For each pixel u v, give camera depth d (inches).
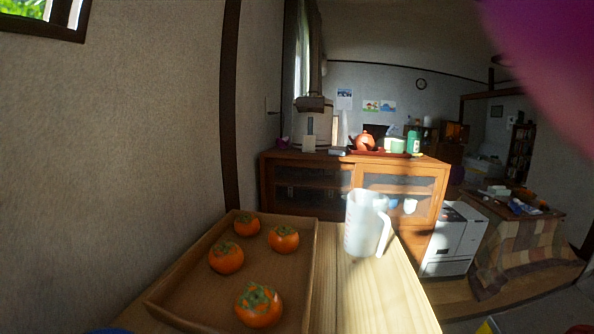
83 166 6.43
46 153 4.29
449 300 27.35
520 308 6.50
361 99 160.73
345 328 9.04
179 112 14.12
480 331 7.33
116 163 8.67
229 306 10.00
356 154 31.08
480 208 41.34
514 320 5.93
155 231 11.96
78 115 5.83
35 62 2.87
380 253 13.73
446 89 143.38
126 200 9.47
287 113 53.26
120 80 8.06
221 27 17.58
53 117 4.45
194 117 16.24
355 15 78.39
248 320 7.88
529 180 50.42
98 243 7.09
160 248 12.31
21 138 2.97
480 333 7.24
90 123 6.63
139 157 10.51
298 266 14.40
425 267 32.83
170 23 10.69
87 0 4.06
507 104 109.69
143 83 9.91
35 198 3.71
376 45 113.25
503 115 116.33
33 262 3.08
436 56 109.32
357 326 9.11
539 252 28.74
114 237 8.29
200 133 17.47
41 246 3.68
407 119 153.56
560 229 26.18
